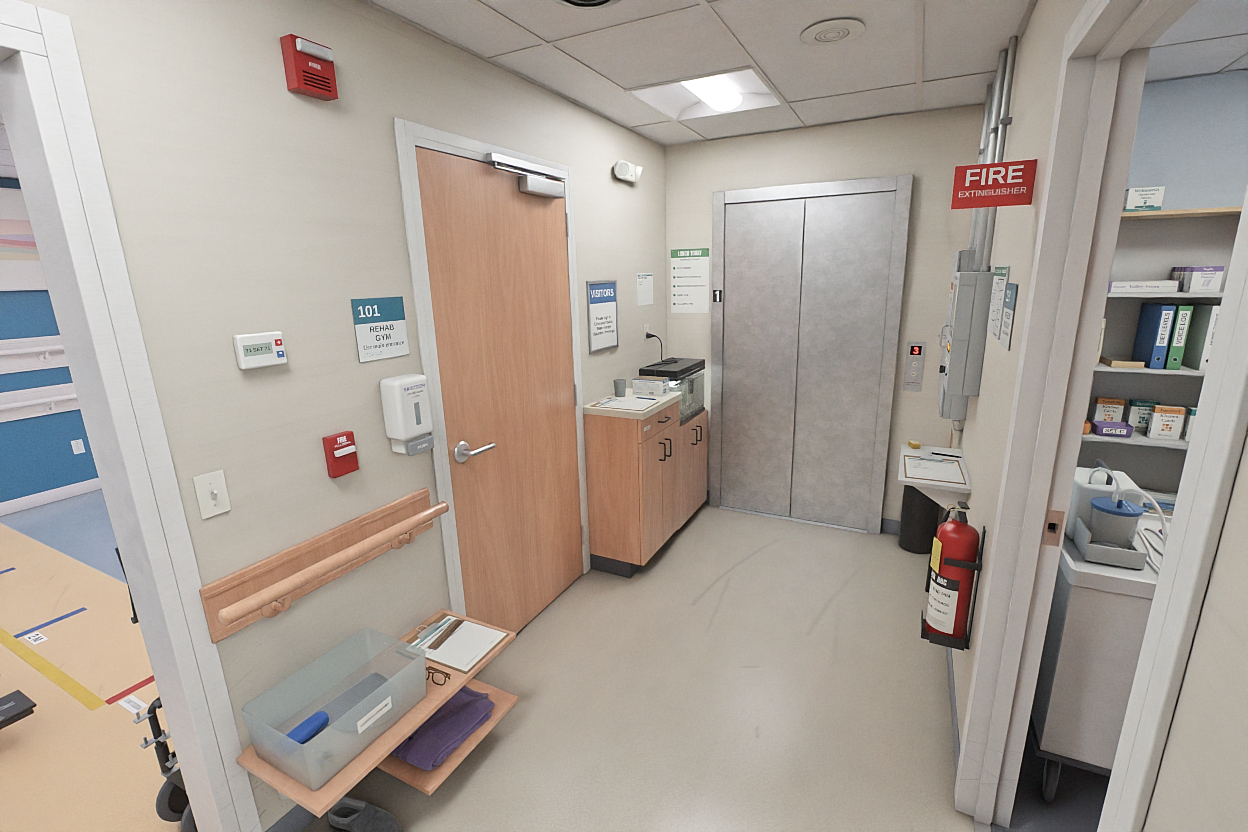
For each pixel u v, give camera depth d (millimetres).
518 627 2648
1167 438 2667
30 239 4169
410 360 1945
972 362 2255
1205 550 510
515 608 2613
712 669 2386
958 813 1723
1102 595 1562
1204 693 504
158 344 1285
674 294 3867
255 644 1546
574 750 1994
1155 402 2758
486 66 2145
